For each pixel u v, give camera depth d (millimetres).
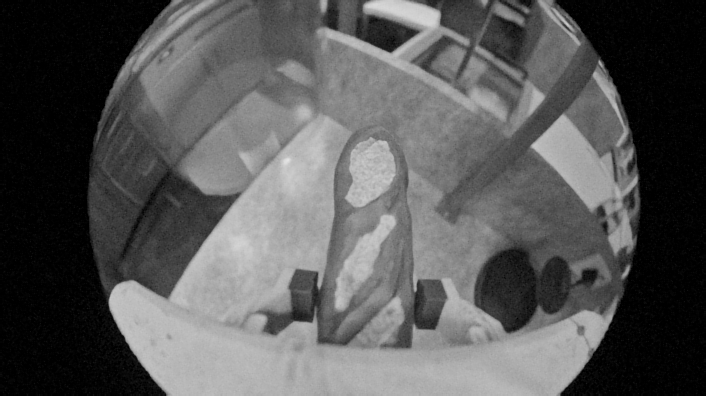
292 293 88
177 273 1133
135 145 864
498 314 359
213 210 1294
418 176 454
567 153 532
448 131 319
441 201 435
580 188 495
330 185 434
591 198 490
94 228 571
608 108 846
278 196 419
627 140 1388
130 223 1042
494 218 399
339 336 84
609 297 248
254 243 387
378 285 93
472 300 382
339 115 452
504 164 266
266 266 377
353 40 295
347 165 122
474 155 321
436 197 442
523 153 257
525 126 206
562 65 1022
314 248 394
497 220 398
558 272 263
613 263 213
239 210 404
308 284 92
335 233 108
